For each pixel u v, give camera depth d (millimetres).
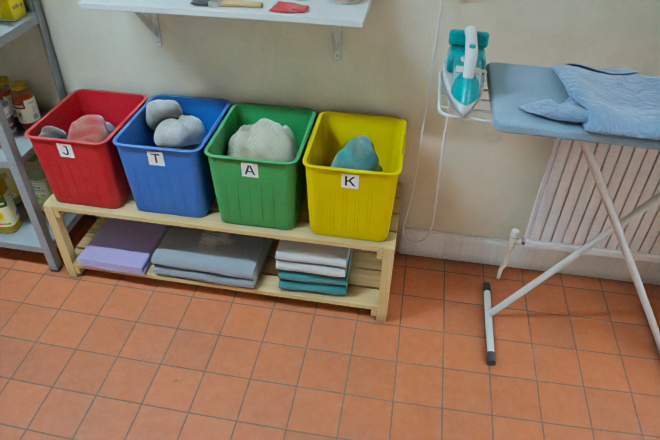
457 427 1620
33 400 1654
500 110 1308
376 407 1669
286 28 1722
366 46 1716
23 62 1954
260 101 1898
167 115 1848
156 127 1878
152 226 2141
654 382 1745
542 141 1813
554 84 1429
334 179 1610
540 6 1554
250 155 1739
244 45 1780
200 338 1860
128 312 1941
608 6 1520
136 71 1903
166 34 1799
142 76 1912
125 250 2031
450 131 1848
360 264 2055
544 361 1809
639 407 1673
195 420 1622
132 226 2139
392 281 2087
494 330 1909
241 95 1895
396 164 1875
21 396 1663
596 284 2090
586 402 1688
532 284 1816
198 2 1480
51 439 1557
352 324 1921
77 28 1836
